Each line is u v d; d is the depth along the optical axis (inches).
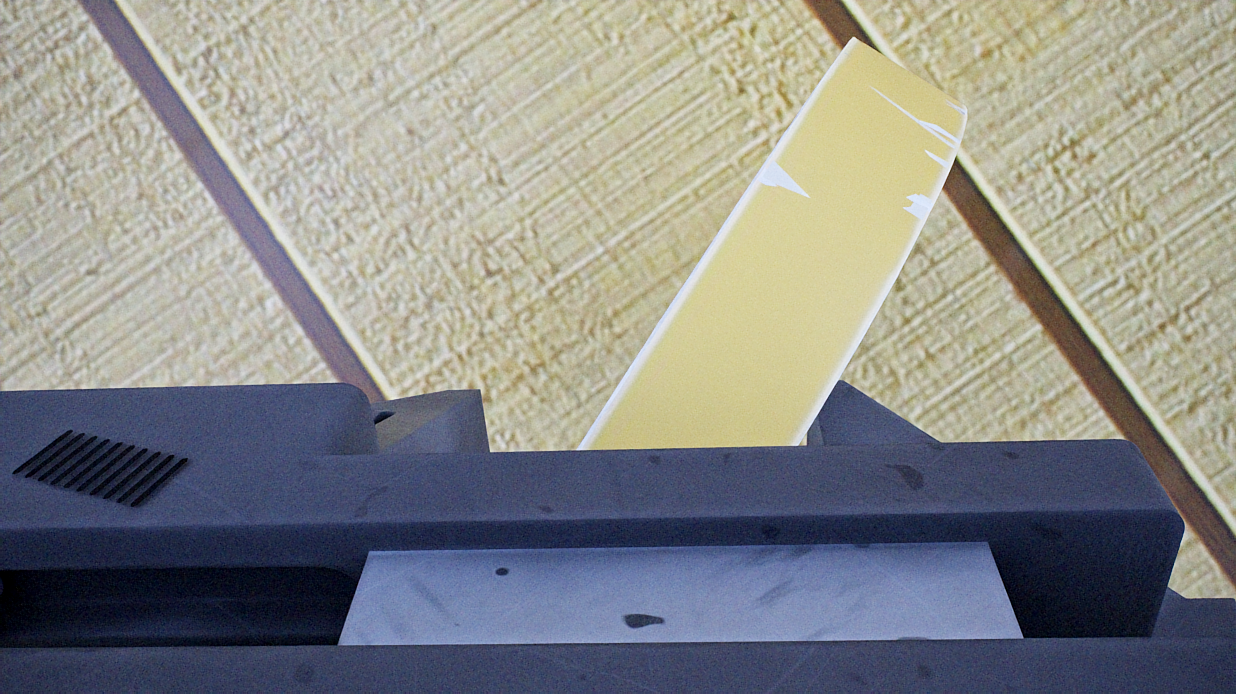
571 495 2.66
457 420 4.43
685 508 2.60
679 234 8.76
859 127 4.56
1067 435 8.56
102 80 9.03
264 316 8.88
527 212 8.82
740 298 4.06
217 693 2.19
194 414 3.06
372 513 2.65
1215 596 8.46
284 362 8.86
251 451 2.89
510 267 8.81
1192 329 8.55
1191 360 8.54
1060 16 8.69
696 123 8.79
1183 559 8.48
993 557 2.60
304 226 8.90
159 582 2.94
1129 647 2.16
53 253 8.99
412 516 2.63
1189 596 8.47
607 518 2.58
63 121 9.03
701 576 2.53
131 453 2.92
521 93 8.86
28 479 2.84
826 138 4.45
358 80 8.93
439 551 2.65
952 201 8.67
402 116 8.90
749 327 4.04
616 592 2.50
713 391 4.00
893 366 8.64
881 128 4.61
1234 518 8.48
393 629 2.44
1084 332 8.59
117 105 9.01
